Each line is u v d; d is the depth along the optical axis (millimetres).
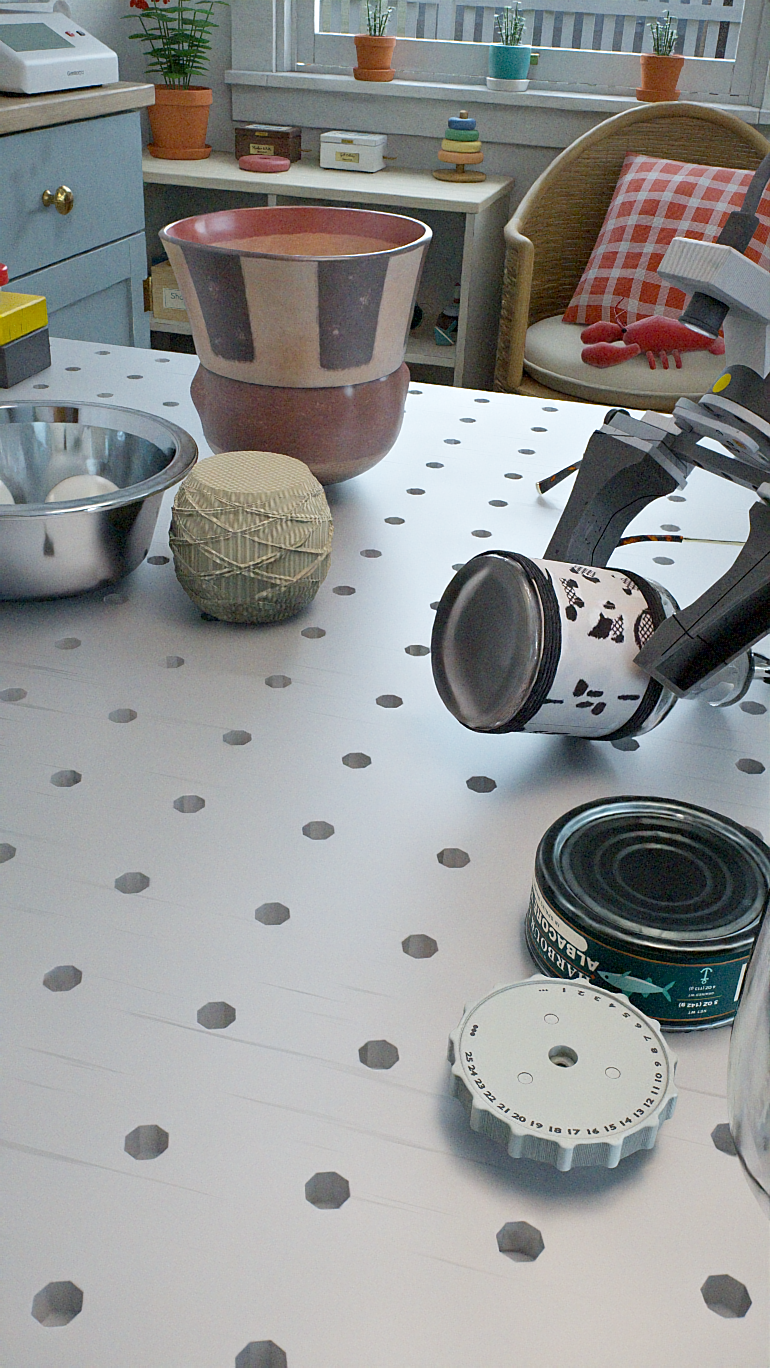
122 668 578
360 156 2537
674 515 774
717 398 505
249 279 674
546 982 383
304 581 610
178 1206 332
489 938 429
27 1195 332
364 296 690
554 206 2432
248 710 551
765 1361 302
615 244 2324
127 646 597
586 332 2228
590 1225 333
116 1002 395
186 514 596
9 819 475
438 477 812
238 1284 313
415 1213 333
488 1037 363
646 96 2437
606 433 575
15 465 704
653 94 2428
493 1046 360
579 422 925
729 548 733
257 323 692
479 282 2476
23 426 701
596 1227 332
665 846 429
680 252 479
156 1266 316
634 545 731
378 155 2549
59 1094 362
